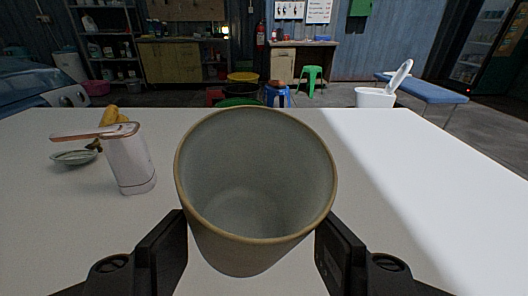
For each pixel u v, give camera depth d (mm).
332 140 671
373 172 533
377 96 2586
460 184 494
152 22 3782
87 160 547
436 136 692
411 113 858
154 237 82
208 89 3186
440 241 368
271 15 3748
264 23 3828
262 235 177
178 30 3855
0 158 589
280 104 2800
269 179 179
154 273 78
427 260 340
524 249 355
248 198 196
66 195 466
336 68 4236
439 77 4382
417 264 334
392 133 711
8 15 3680
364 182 500
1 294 299
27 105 1098
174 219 101
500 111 3007
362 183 497
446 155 597
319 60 4096
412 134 705
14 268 330
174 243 96
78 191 476
